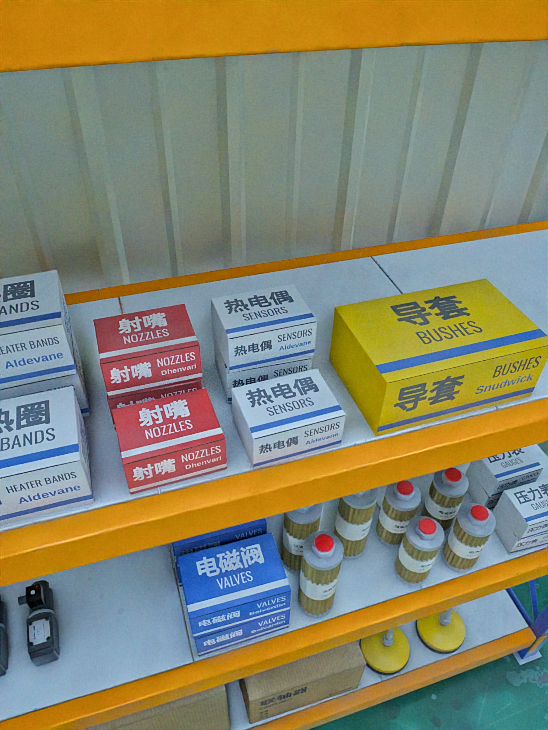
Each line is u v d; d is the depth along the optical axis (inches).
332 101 37.36
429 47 36.89
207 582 38.73
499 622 64.27
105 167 35.23
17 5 11.90
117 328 28.03
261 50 14.05
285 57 34.61
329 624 43.05
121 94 33.11
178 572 43.43
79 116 32.60
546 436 32.03
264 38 13.88
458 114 40.69
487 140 43.09
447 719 62.02
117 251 38.96
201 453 26.18
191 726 50.93
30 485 24.04
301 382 28.87
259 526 42.36
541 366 30.18
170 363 27.47
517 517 45.59
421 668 60.48
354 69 36.11
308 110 37.26
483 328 29.94
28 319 25.88
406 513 44.67
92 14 12.44
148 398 28.52
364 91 36.93
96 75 32.04
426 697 63.68
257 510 27.67
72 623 42.59
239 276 40.23
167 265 41.62
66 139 33.79
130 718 45.97
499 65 39.30
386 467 28.78
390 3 14.24
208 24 13.30
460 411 30.45
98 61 13.09
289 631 42.63
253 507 27.38
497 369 29.02
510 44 38.51
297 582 45.47
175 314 28.97
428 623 62.60
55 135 33.45
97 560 26.26
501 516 47.83
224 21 13.36
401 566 44.91
